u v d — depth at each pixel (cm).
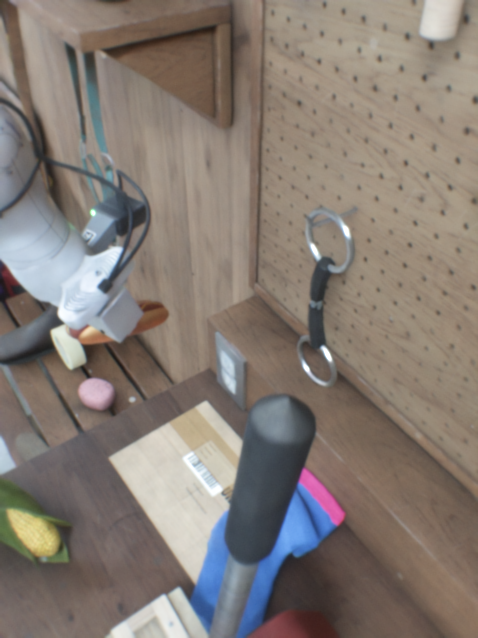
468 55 43.0
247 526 26.5
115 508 77.3
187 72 70.1
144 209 62.7
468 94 44.3
